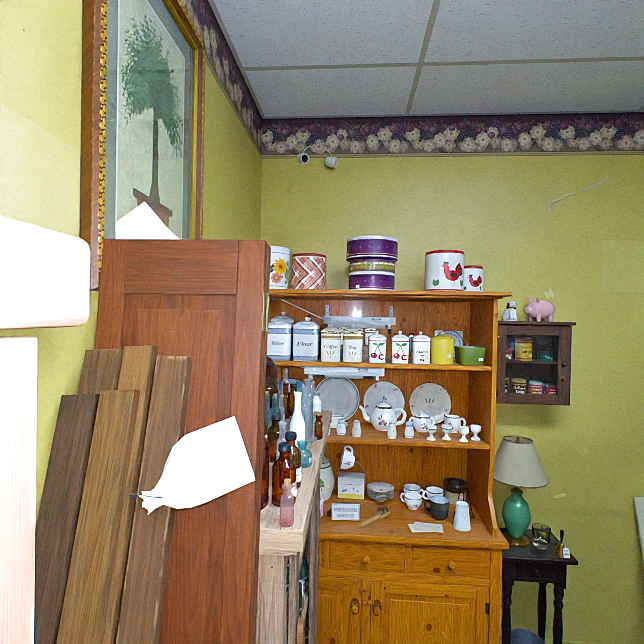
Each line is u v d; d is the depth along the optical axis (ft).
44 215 2.416
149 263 2.729
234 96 6.066
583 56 5.893
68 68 2.592
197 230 4.492
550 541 7.041
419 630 6.155
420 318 7.610
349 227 7.778
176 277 2.706
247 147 6.852
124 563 2.329
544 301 7.083
